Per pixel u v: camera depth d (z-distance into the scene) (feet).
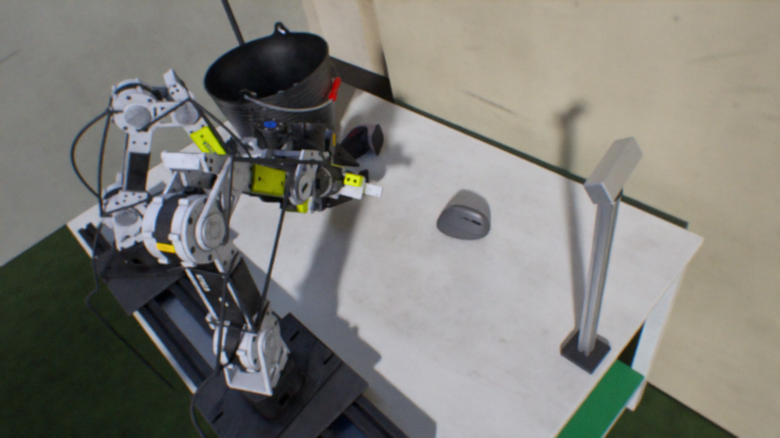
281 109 4.073
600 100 3.536
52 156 8.052
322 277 3.658
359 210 4.053
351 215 4.031
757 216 3.209
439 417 2.829
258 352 2.537
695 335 4.256
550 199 3.772
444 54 4.379
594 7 3.152
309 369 2.964
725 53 2.766
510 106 4.195
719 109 2.976
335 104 5.148
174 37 8.587
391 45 4.820
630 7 2.990
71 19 7.452
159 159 9.312
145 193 3.448
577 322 3.066
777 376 3.876
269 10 9.567
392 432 2.684
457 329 3.181
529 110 4.071
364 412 2.809
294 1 9.844
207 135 3.399
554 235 3.540
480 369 2.976
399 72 4.987
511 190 3.905
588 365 2.834
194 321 3.594
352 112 4.998
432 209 3.918
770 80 2.683
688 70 2.970
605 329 3.003
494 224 3.706
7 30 6.978
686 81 3.018
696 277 3.873
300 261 3.799
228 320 2.515
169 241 2.021
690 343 4.359
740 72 2.769
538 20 3.501
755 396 4.175
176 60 8.773
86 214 4.663
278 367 2.693
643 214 3.524
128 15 7.959
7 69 7.166
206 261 2.123
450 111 4.792
